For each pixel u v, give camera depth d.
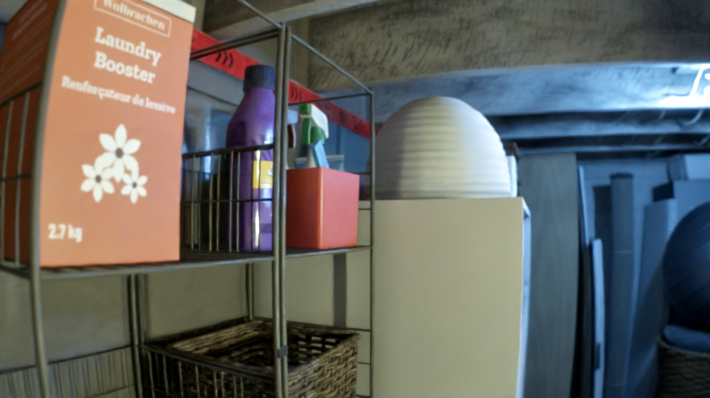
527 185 2.311
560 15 0.966
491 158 0.906
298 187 0.678
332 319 0.869
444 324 0.777
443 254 0.787
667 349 1.467
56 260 0.285
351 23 1.203
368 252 0.847
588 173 2.575
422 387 0.784
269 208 0.598
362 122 1.569
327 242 0.675
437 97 0.981
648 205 2.286
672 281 1.546
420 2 1.123
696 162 1.881
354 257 0.858
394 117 0.981
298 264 0.908
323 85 1.226
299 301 0.902
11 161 0.308
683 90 1.189
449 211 0.788
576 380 2.502
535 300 2.250
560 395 2.140
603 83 1.312
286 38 0.550
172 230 0.398
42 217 0.276
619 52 0.903
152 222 0.376
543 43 0.984
